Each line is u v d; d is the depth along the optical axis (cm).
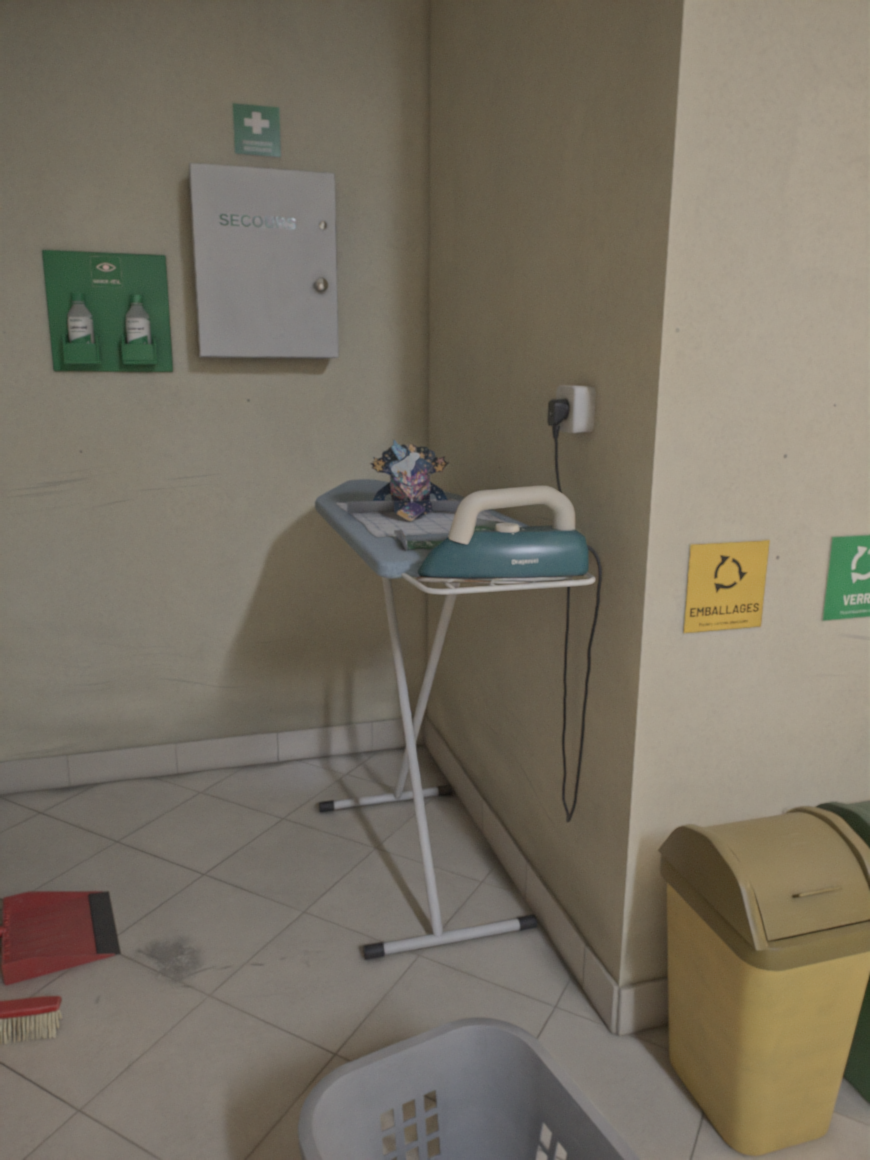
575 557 133.7
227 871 204.4
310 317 221.2
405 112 230.7
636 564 137.7
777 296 130.1
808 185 127.4
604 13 137.0
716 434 132.6
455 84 209.7
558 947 176.5
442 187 224.8
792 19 120.8
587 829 161.6
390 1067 117.8
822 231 129.8
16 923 184.1
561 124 154.4
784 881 123.4
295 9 217.5
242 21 214.8
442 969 171.3
